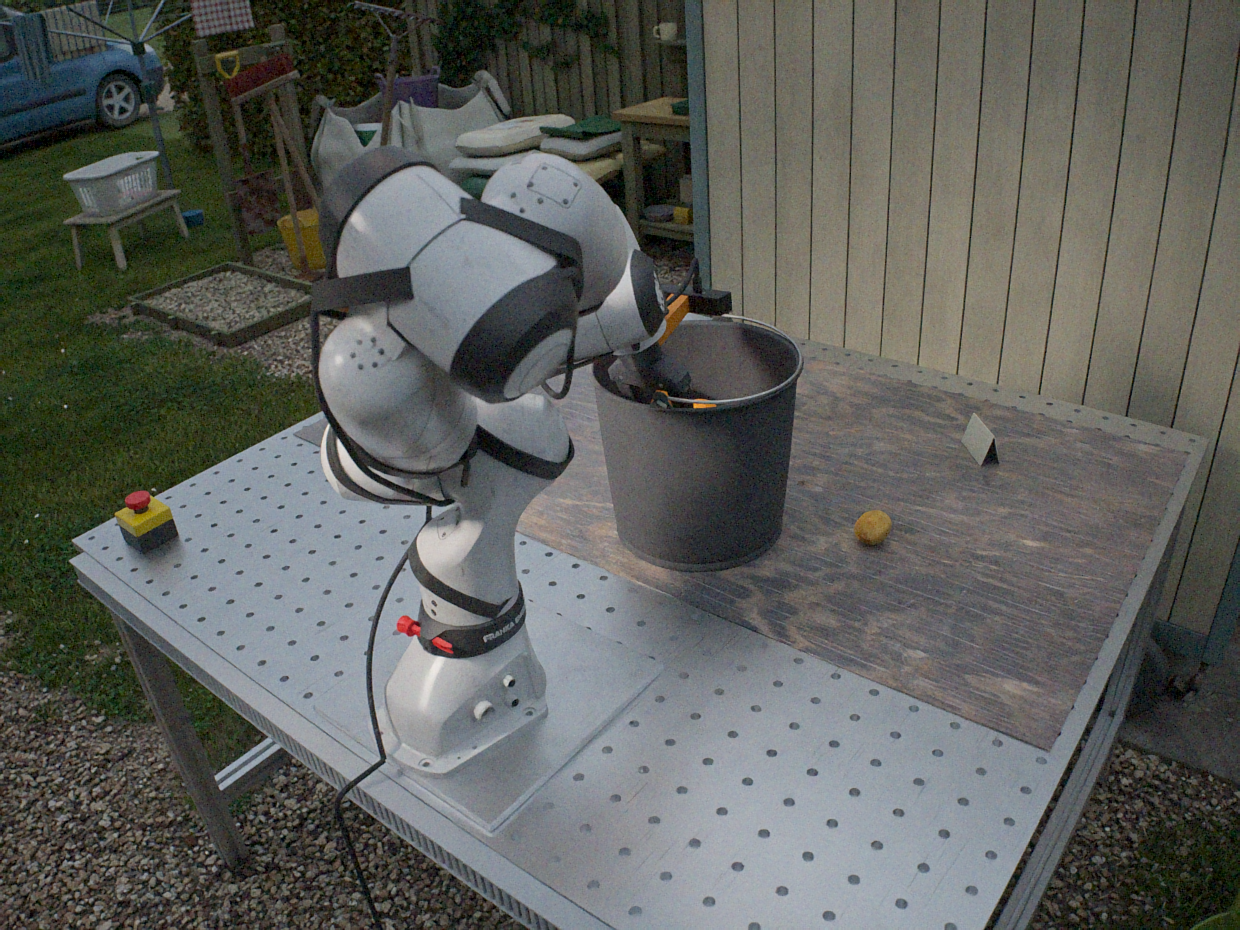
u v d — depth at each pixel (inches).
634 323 41.49
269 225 215.42
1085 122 67.36
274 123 189.36
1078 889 69.76
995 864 36.01
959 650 46.68
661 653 48.44
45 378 169.25
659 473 50.66
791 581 52.50
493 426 38.01
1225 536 73.29
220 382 160.59
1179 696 78.78
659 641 49.24
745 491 51.27
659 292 43.05
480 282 26.13
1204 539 74.59
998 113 71.28
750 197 89.07
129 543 60.08
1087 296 72.96
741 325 56.63
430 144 208.86
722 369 58.41
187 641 51.64
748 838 38.31
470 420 33.94
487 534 39.84
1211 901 65.00
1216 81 60.21
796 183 85.37
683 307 49.89
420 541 41.73
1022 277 75.77
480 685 42.40
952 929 34.17
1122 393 74.35
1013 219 74.22
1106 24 63.32
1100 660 45.22
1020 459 61.56
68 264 234.87
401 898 73.85
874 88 76.79
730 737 43.76
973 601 49.79
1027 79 68.72
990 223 75.60
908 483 60.08
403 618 43.03
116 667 99.11
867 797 39.58
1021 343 78.24
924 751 41.46
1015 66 68.85
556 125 209.32
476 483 38.48
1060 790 77.74
